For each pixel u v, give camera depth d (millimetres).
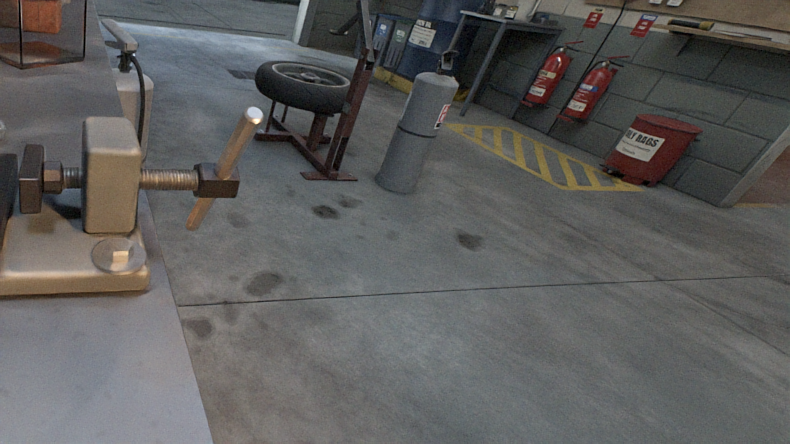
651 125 2906
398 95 4336
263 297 1532
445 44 4250
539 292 1781
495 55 4326
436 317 1563
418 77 2206
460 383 1319
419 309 1588
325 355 1343
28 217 189
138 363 147
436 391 1281
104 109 347
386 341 1428
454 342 1466
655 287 1935
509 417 1239
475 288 1745
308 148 2636
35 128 299
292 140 2802
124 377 142
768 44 2519
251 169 2407
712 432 1299
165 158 2379
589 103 3425
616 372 1453
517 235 2174
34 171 172
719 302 1902
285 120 3196
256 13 8416
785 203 3103
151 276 186
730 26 2831
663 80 3128
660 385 1431
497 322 1585
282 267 1694
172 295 178
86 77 413
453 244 2015
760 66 2709
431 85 2144
